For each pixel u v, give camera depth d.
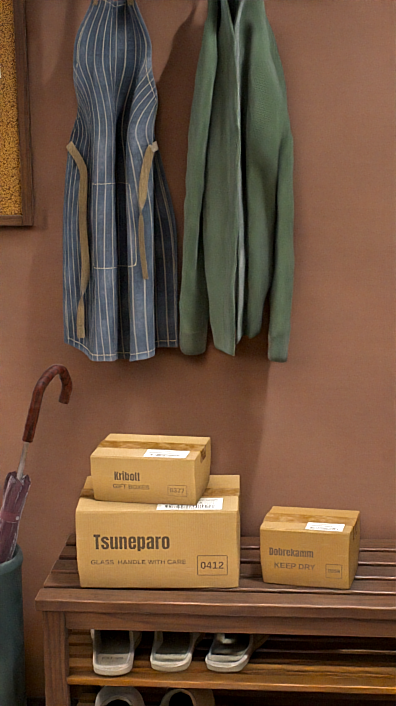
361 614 3.060
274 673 3.184
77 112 3.232
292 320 3.327
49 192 3.319
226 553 3.142
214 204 3.158
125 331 3.314
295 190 3.266
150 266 3.236
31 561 3.506
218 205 3.153
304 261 3.297
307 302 3.315
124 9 3.194
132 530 3.138
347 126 3.227
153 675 3.177
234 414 3.384
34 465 3.455
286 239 3.151
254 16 3.089
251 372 3.360
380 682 3.130
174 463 3.139
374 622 3.074
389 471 3.378
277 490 3.412
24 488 3.307
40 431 3.437
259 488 3.415
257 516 3.430
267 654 3.261
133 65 3.203
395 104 3.207
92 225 3.238
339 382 3.346
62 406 3.419
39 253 3.350
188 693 3.324
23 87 3.254
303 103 3.225
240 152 3.088
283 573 3.162
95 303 3.257
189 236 3.183
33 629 3.541
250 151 3.118
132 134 3.195
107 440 3.258
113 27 3.187
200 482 3.185
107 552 3.150
